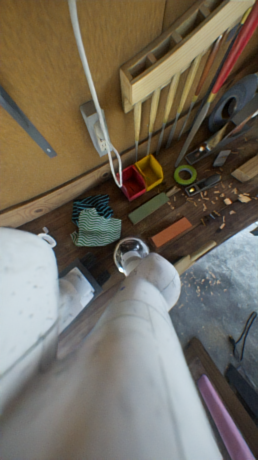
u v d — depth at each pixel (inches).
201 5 12.98
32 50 9.52
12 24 8.88
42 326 2.78
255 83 19.64
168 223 19.43
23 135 11.83
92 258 16.59
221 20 13.23
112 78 12.29
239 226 19.05
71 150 14.71
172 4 12.17
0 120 10.77
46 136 12.57
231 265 51.30
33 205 17.64
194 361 39.57
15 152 12.49
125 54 11.90
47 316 2.94
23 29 9.07
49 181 16.45
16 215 17.72
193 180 21.01
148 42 12.43
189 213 19.85
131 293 4.10
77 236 18.76
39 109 11.15
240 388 39.66
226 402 31.66
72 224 19.74
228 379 42.93
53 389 2.11
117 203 20.66
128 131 17.08
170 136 21.55
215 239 18.57
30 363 2.52
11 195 15.65
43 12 9.10
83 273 15.85
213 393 35.56
